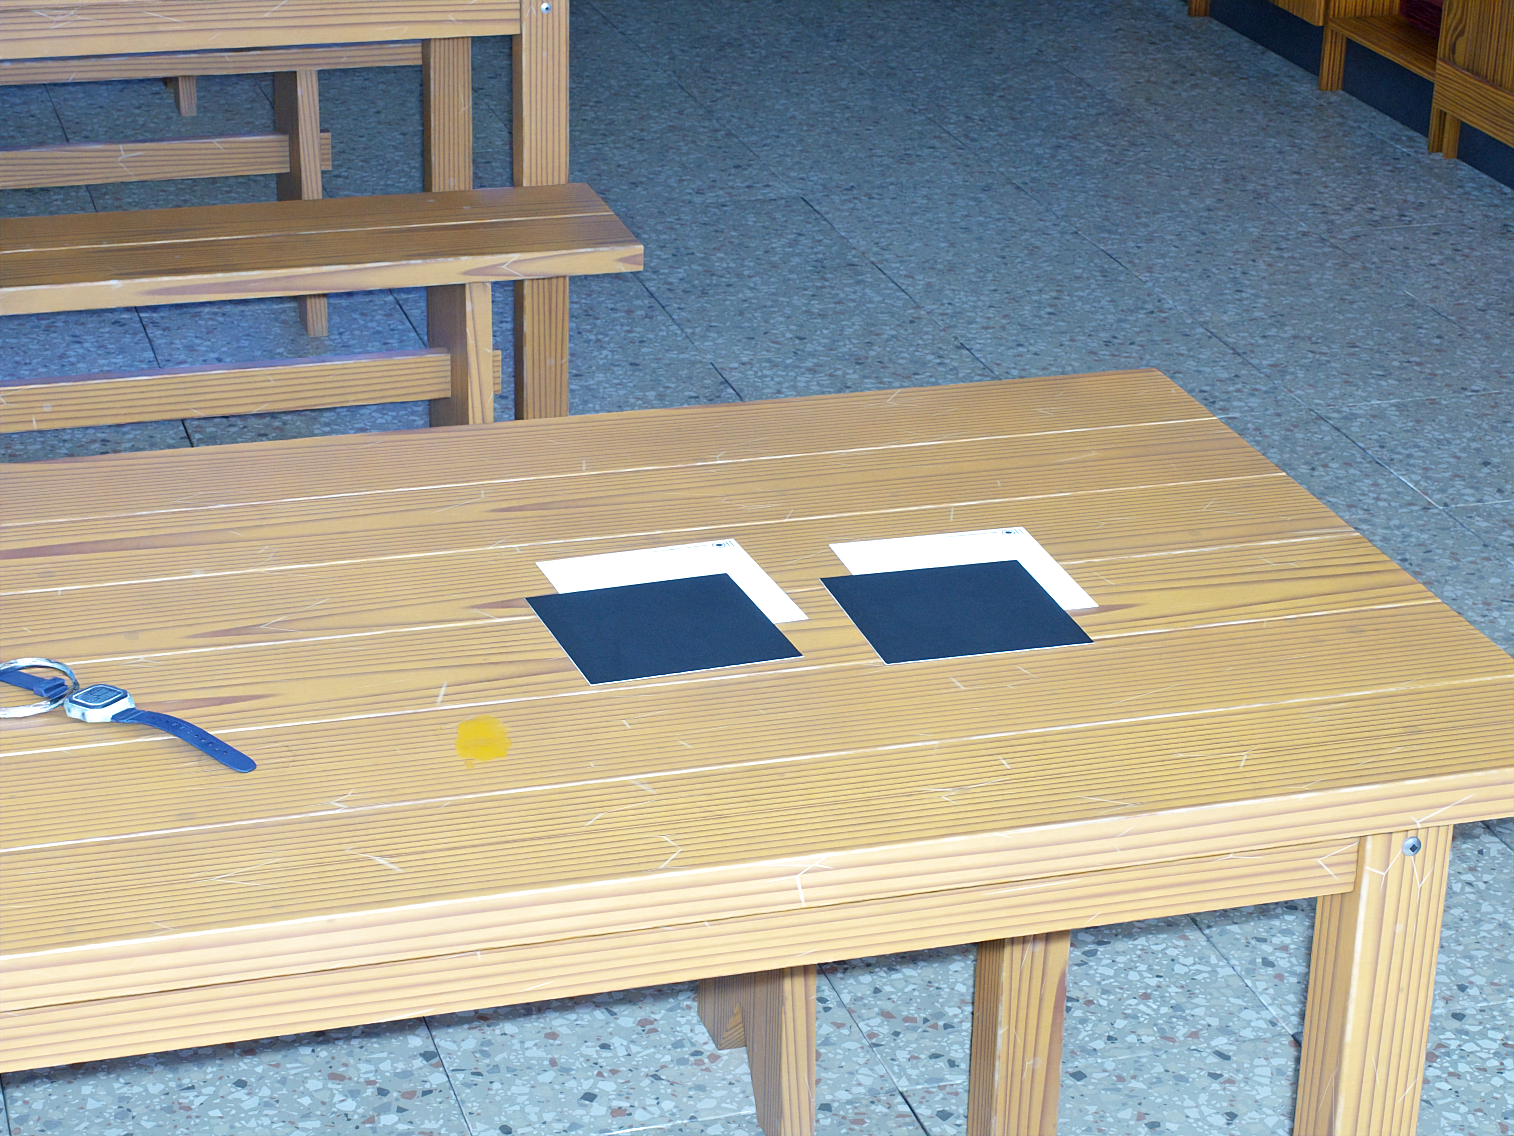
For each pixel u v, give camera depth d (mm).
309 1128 2962
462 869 1874
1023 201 5740
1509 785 2032
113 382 3952
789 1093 2903
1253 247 5519
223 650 2144
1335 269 5417
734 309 5148
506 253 3906
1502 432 4717
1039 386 2657
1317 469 4563
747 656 2152
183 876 1859
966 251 5460
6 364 4830
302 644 2156
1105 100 6393
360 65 4833
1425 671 2159
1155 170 5941
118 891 1841
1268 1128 3001
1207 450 2530
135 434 4576
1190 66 6660
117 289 3779
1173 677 2141
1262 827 1988
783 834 1924
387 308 5113
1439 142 6087
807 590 2260
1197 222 5647
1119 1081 3069
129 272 3804
